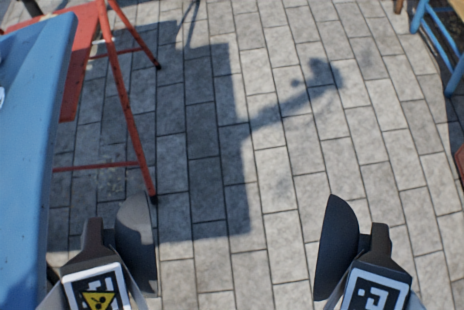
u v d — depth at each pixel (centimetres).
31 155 35.0
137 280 12.0
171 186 113.0
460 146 107.7
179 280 100.2
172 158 117.1
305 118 118.3
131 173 116.4
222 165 114.2
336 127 115.7
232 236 104.3
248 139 117.1
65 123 128.6
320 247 11.7
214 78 129.1
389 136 112.3
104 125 125.9
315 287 11.9
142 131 122.9
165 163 116.6
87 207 112.8
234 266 100.5
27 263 29.8
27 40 43.6
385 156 109.5
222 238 104.3
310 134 115.6
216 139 118.4
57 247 107.8
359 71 124.3
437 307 87.6
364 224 101.3
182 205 109.9
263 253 101.2
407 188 104.2
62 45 41.9
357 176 107.8
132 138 96.7
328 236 11.8
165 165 116.3
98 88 133.8
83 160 120.7
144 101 128.3
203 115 122.8
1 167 34.9
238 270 99.8
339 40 131.3
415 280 92.1
